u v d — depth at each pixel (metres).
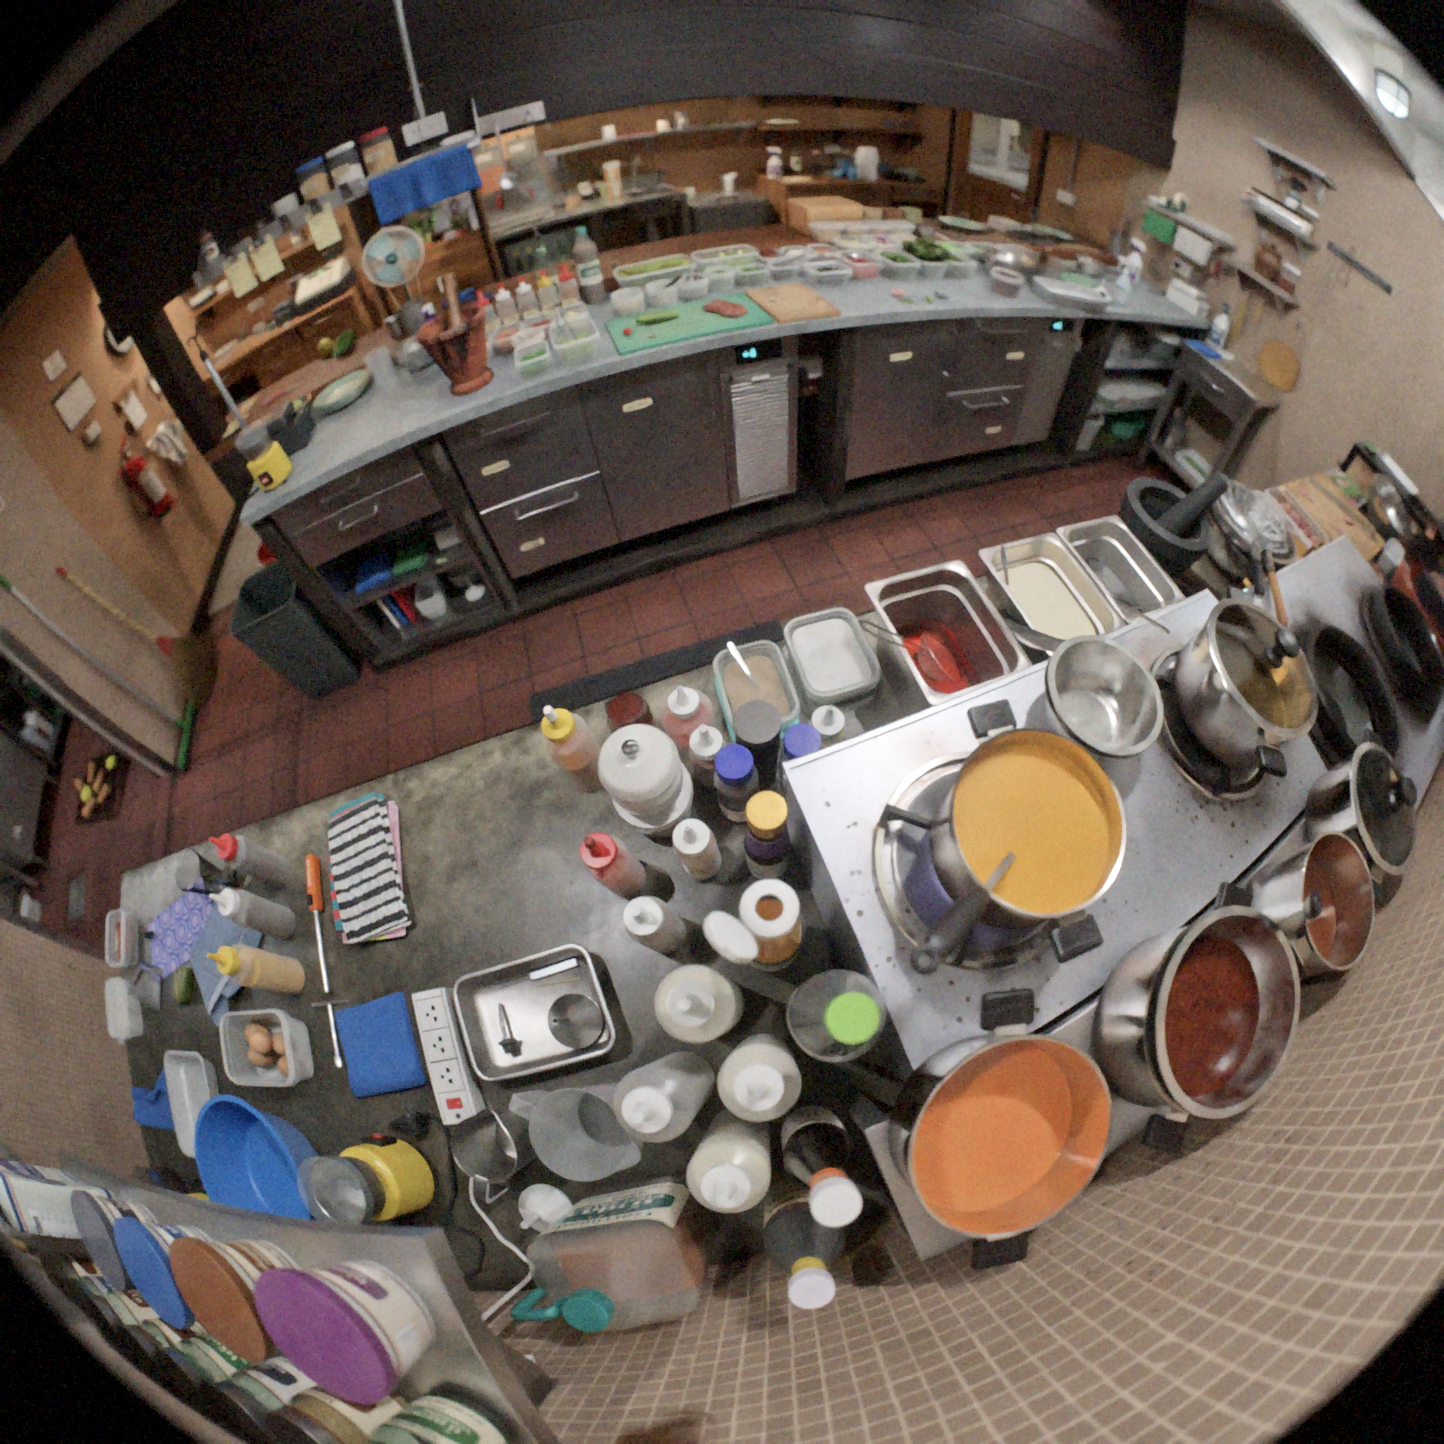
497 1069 0.646
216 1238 0.165
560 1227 0.410
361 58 0.618
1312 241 0.914
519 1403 0.144
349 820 0.822
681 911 0.771
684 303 1.532
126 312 0.777
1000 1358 0.166
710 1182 0.388
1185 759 0.608
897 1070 0.553
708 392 1.604
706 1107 0.626
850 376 1.674
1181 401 2.181
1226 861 0.536
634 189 2.838
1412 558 0.769
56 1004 0.685
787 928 0.459
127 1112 0.756
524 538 1.810
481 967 0.732
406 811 0.865
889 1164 0.405
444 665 1.992
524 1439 0.114
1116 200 1.835
